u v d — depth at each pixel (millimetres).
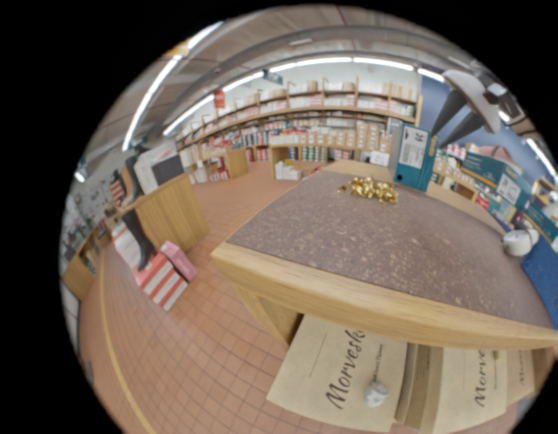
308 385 281
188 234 1263
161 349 595
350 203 244
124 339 490
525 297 93
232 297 982
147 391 324
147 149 699
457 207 336
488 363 156
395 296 122
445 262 152
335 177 364
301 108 3390
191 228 1282
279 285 138
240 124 4474
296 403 247
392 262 149
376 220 208
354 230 186
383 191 254
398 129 319
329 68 2264
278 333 319
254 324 859
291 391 268
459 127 110
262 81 2899
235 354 710
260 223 195
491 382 117
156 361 519
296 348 346
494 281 126
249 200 2159
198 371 583
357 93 2649
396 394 249
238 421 430
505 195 203
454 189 3125
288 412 513
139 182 621
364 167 527
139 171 505
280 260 150
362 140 1913
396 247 167
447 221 239
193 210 1238
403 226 202
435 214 253
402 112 2625
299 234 177
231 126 4691
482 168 265
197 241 1412
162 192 809
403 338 136
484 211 422
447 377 173
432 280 132
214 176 3465
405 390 268
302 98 3139
